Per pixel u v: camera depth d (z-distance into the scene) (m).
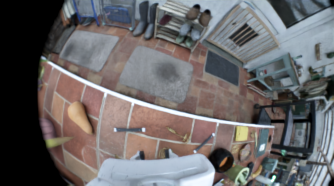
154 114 0.272
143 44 0.853
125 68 0.736
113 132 0.199
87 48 0.503
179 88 0.953
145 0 0.572
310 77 0.922
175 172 0.106
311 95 1.151
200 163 0.130
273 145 0.730
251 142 0.449
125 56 0.750
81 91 0.156
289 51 0.774
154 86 0.846
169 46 0.986
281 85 1.449
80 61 0.456
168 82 0.913
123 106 0.232
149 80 0.833
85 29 0.451
